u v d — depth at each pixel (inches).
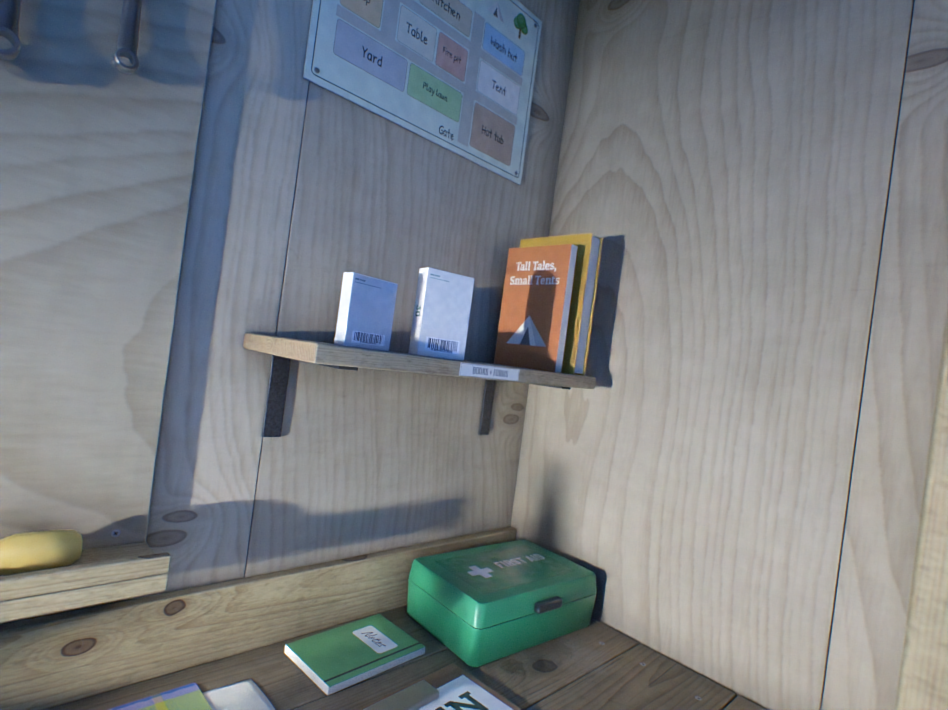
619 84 37.31
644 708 25.76
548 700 25.39
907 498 24.05
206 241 23.91
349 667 25.19
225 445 25.29
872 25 26.80
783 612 27.09
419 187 31.83
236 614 25.51
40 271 19.57
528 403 40.43
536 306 32.92
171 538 23.99
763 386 28.78
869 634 24.55
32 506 20.01
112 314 21.24
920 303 24.39
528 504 39.50
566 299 31.64
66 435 20.54
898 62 25.88
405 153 30.91
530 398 40.34
